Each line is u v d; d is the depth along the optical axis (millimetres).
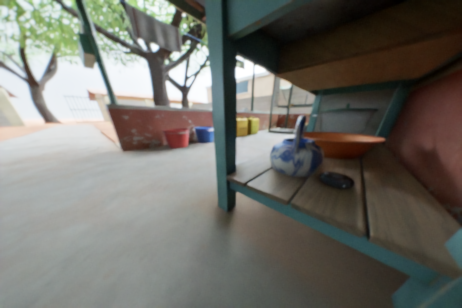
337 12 318
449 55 357
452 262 160
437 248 177
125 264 299
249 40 352
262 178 380
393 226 212
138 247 338
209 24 275
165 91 3977
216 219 429
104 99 6538
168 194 569
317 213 243
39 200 532
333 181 320
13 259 310
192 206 491
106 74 1090
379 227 210
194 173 780
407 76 545
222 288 256
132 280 269
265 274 278
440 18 267
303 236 366
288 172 389
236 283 264
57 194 573
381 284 261
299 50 437
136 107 1260
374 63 409
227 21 260
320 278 271
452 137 361
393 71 483
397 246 181
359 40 346
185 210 471
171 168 857
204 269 288
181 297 243
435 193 349
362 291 251
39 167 886
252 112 2673
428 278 178
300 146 369
